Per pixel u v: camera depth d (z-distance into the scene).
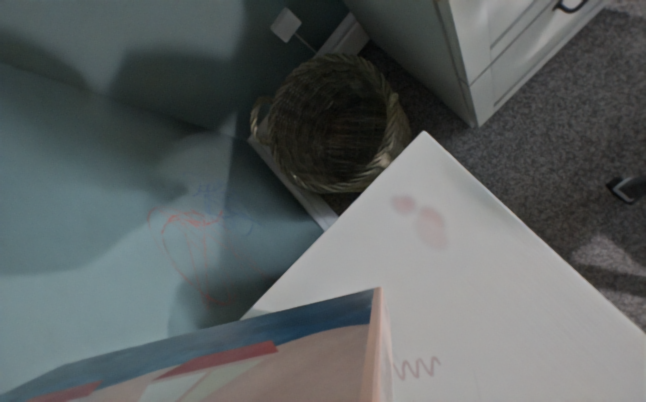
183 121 0.954
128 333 0.413
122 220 0.536
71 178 0.527
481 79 0.690
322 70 0.964
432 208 0.350
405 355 0.358
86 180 0.545
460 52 0.542
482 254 0.331
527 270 0.316
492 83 0.775
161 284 0.499
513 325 0.320
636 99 0.896
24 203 0.444
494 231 0.327
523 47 0.728
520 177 0.994
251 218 0.822
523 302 0.317
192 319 0.491
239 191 0.880
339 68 0.966
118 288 0.447
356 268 0.380
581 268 0.935
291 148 1.048
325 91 1.076
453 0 0.419
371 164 0.863
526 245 0.316
